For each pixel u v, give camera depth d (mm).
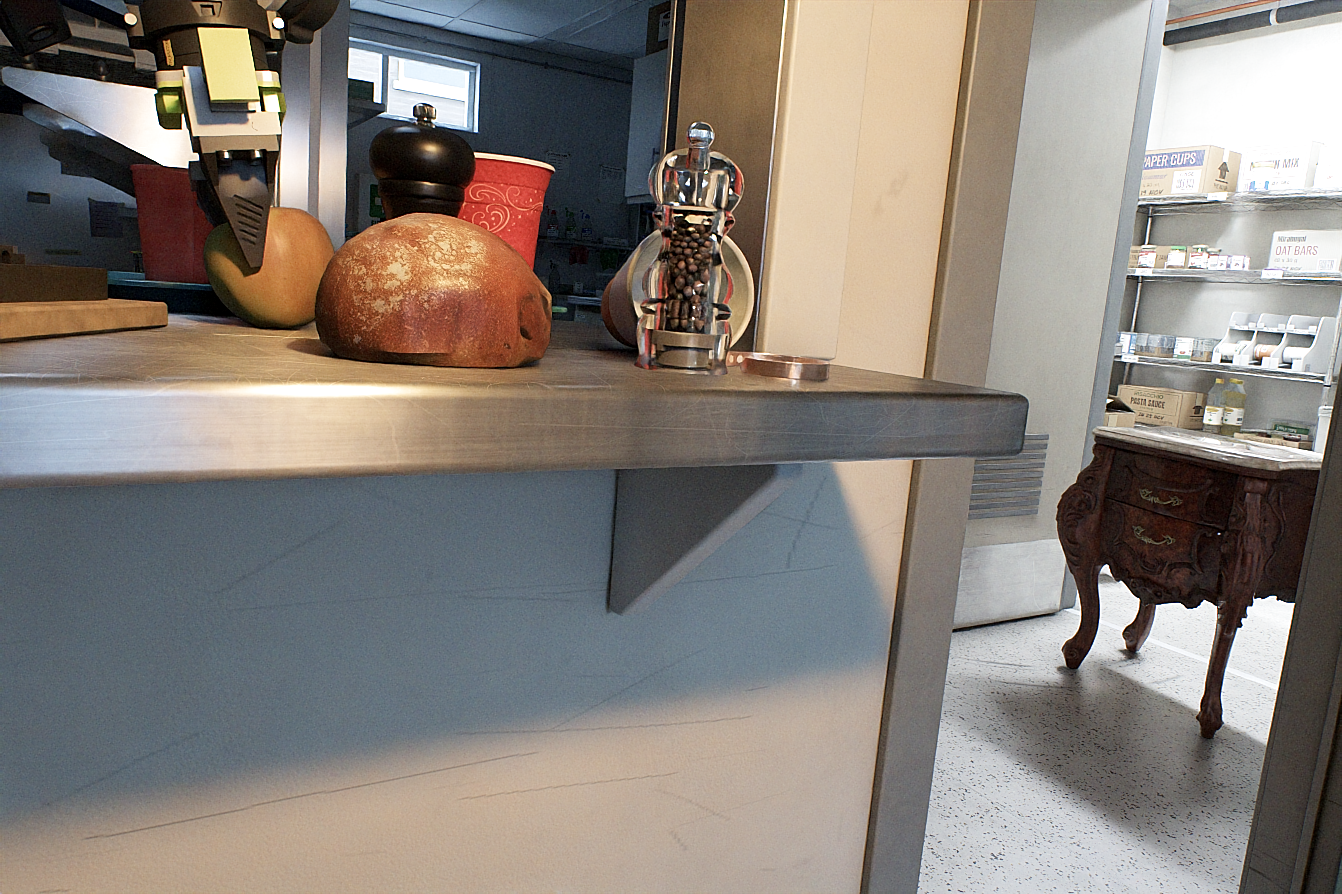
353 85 2590
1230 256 4303
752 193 626
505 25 6208
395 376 332
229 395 289
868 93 644
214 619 487
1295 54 4402
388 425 316
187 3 475
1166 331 4961
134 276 799
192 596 480
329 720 528
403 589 537
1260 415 4561
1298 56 4391
